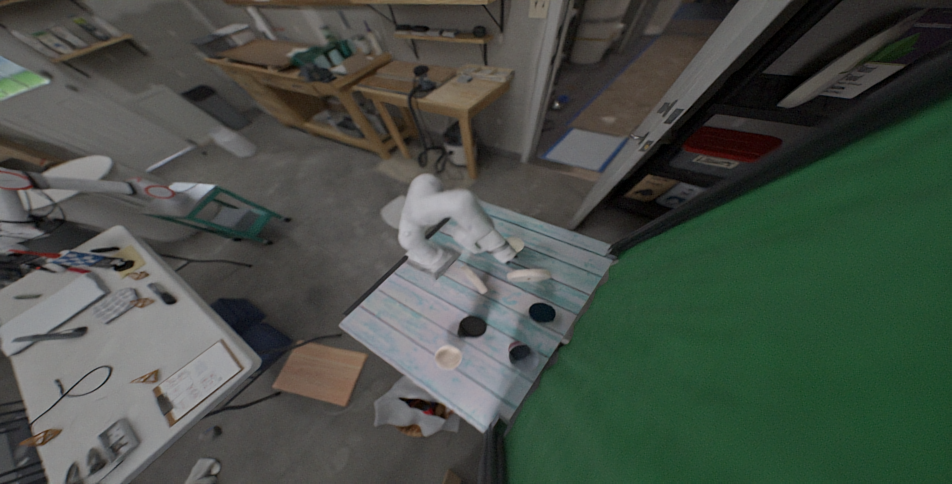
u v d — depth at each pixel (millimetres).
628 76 2725
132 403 790
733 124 1156
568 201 1880
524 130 1834
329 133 2544
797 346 191
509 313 730
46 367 901
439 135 2456
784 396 182
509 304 745
